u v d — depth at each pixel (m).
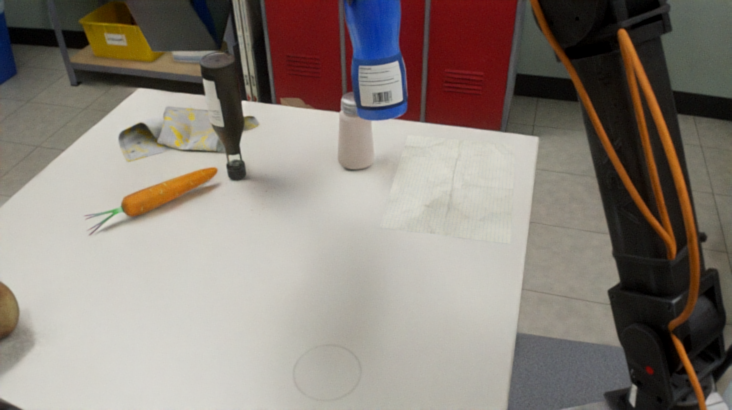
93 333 0.689
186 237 0.816
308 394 0.620
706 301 0.479
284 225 0.830
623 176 0.438
